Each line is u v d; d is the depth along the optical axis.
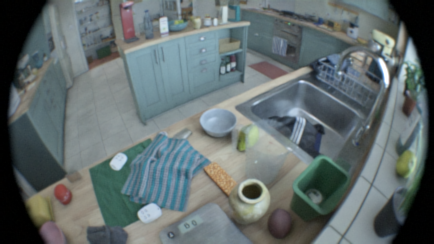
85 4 3.039
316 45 2.509
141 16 3.634
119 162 0.546
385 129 0.419
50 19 1.873
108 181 0.505
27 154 1.022
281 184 0.507
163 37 1.639
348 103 0.820
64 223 0.363
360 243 0.204
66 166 1.565
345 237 0.223
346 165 0.496
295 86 0.946
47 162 1.230
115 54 4.111
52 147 1.328
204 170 0.542
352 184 0.476
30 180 1.109
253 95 0.845
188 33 1.755
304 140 0.815
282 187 0.499
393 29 1.557
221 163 0.571
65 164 1.583
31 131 1.001
